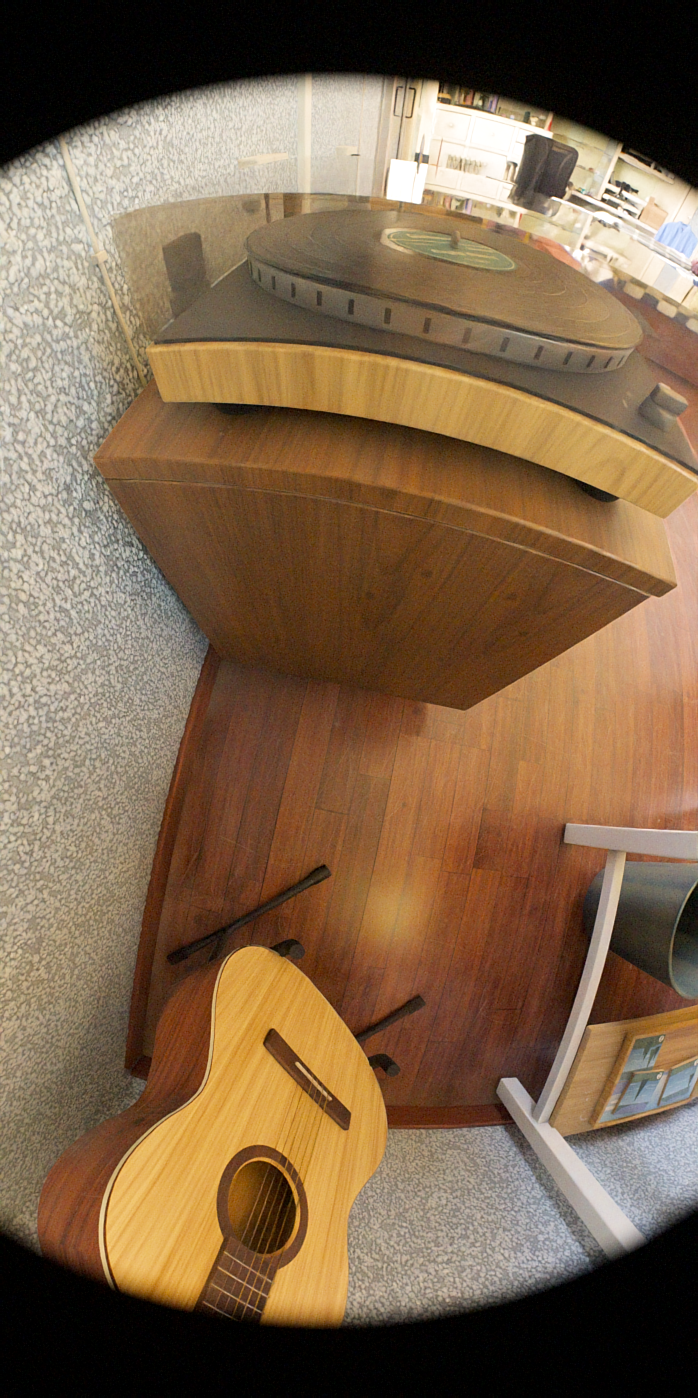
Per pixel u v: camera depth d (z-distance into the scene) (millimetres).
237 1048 292
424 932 637
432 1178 345
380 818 687
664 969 389
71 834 350
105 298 183
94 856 401
